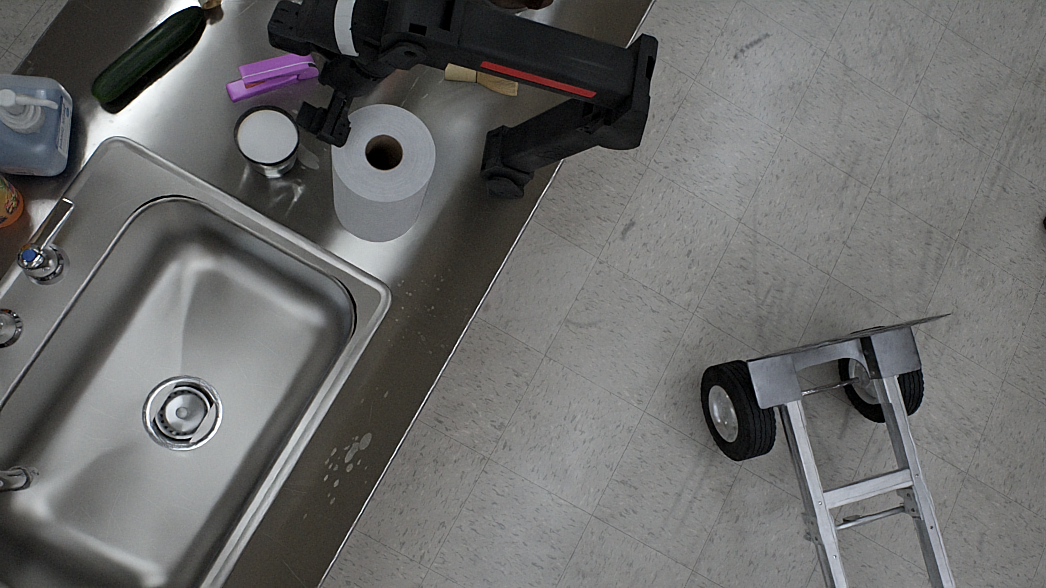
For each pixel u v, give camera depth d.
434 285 1.234
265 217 1.199
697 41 2.412
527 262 2.219
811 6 2.503
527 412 2.160
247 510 1.138
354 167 1.002
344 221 1.184
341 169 0.999
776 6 2.480
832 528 1.977
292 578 1.138
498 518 2.106
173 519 1.294
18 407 1.147
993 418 2.415
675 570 2.173
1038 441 2.432
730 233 2.343
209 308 1.350
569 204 2.265
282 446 1.162
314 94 1.242
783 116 2.430
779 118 2.426
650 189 2.317
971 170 2.525
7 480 0.847
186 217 1.251
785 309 2.341
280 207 1.208
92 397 1.294
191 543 1.292
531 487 2.133
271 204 1.206
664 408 2.231
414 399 1.204
